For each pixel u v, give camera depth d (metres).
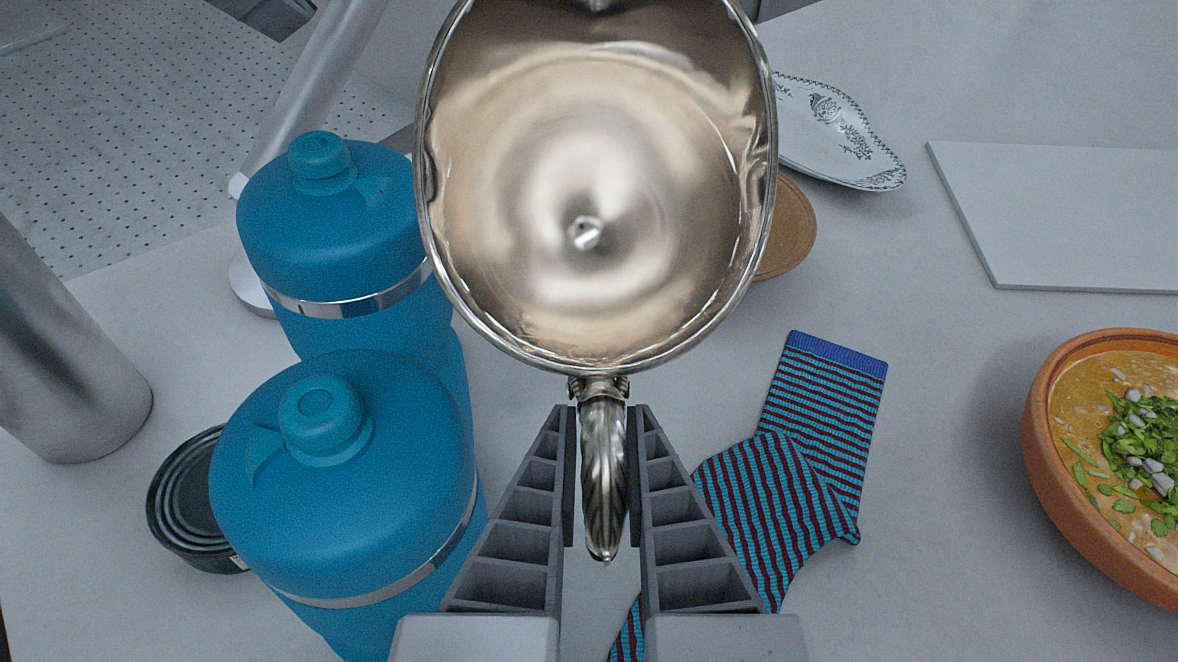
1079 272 0.559
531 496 0.138
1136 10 0.866
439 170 0.171
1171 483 0.372
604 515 0.145
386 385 0.195
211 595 0.380
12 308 0.339
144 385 0.448
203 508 0.381
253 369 0.475
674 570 0.120
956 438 0.463
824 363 0.494
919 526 0.423
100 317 0.498
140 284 0.518
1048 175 0.637
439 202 0.175
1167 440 0.385
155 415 0.449
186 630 0.369
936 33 0.808
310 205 0.239
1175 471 0.377
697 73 0.167
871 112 0.701
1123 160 0.656
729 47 0.147
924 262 0.567
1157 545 0.360
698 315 0.184
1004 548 0.416
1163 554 0.357
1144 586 0.353
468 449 0.197
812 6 0.838
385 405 0.190
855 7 0.840
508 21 0.150
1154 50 0.804
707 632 0.106
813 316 0.526
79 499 0.412
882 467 0.447
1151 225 0.599
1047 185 0.628
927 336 0.518
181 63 1.165
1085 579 0.406
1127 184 0.633
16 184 0.961
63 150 1.010
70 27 1.221
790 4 2.903
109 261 0.878
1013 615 0.391
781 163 0.628
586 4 0.157
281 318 0.267
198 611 0.375
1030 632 0.386
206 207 0.947
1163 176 0.643
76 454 0.416
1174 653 0.382
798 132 0.661
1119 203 0.616
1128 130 0.699
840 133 0.658
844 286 0.547
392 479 0.178
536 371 0.483
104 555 0.392
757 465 0.433
